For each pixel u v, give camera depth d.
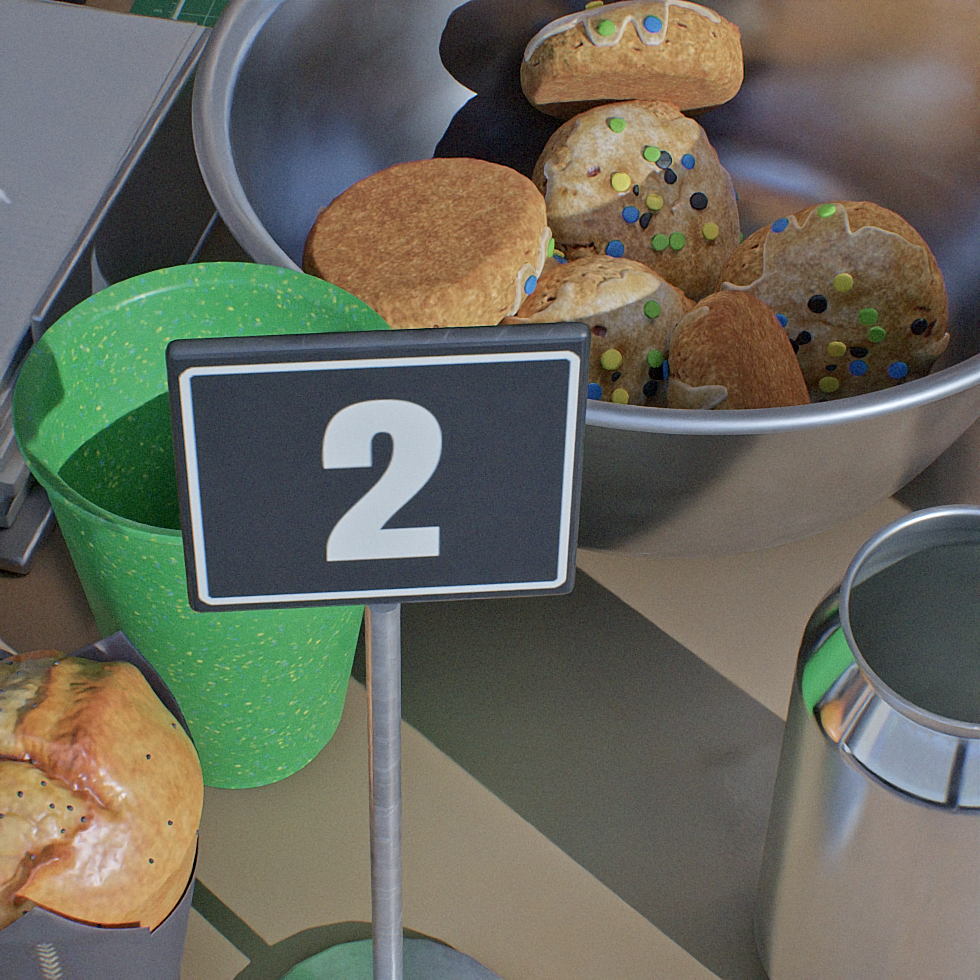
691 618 0.620
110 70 0.690
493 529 0.407
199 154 0.596
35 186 0.653
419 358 0.379
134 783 0.478
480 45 0.712
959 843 0.467
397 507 0.402
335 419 0.387
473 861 0.566
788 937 0.517
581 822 0.575
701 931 0.554
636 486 0.571
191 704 0.546
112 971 0.490
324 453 0.392
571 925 0.555
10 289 0.624
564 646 0.613
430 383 0.383
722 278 0.651
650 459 0.559
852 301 0.635
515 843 0.570
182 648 0.528
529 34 0.717
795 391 0.633
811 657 0.478
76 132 0.670
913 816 0.465
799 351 0.645
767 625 0.619
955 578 0.511
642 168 0.679
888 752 0.461
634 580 0.629
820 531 0.619
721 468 0.562
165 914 0.495
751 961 0.549
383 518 0.403
